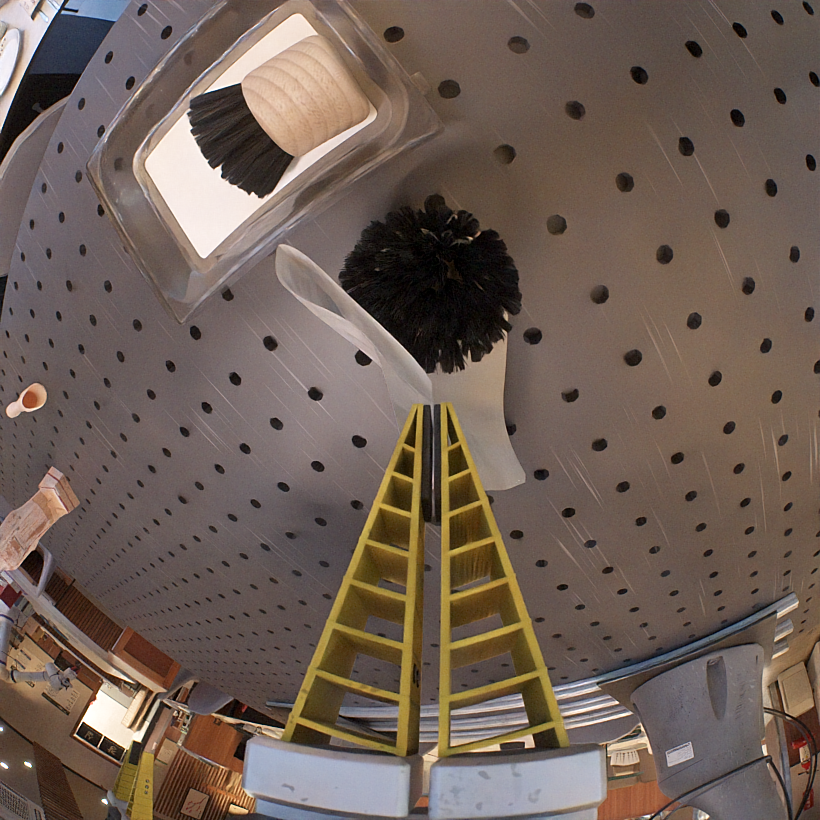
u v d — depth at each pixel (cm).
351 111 15.9
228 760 217.1
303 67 13.6
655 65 14.3
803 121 12.2
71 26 46.8
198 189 22.9
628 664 45.0
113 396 35.3
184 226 24.5
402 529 9.0
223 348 29.5
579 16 13.8
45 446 45.6
